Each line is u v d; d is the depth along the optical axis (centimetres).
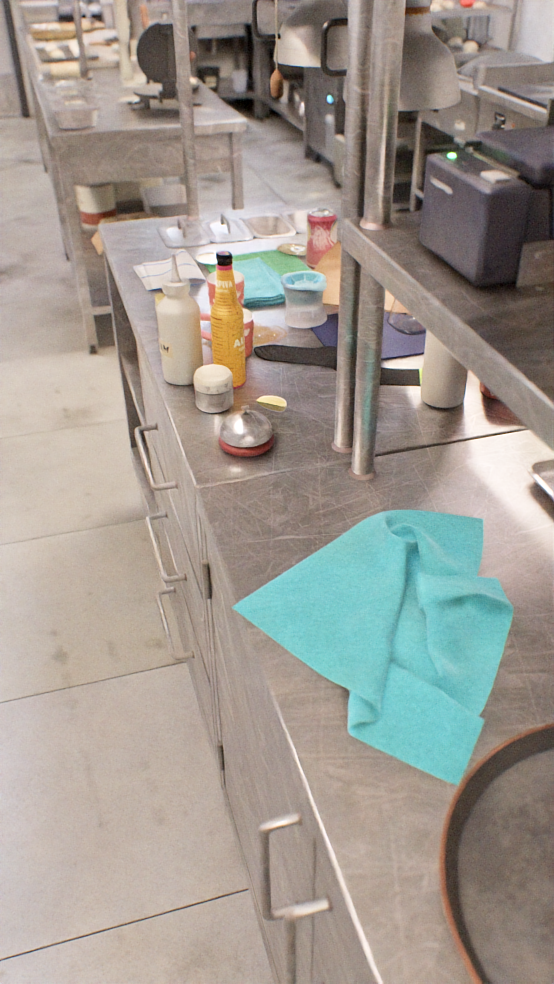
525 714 86.0
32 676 202.7
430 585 99.1
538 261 83.2
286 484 119.5
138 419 244.6
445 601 97.3
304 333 159.7
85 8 509.9
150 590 226.9
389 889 71.2
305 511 114.3
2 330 361.7
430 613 95.6
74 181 305.1
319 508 114.8
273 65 725.4
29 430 294.7
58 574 232.7
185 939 151.6
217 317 134.8
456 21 454.1
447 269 88.7
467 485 118.7
